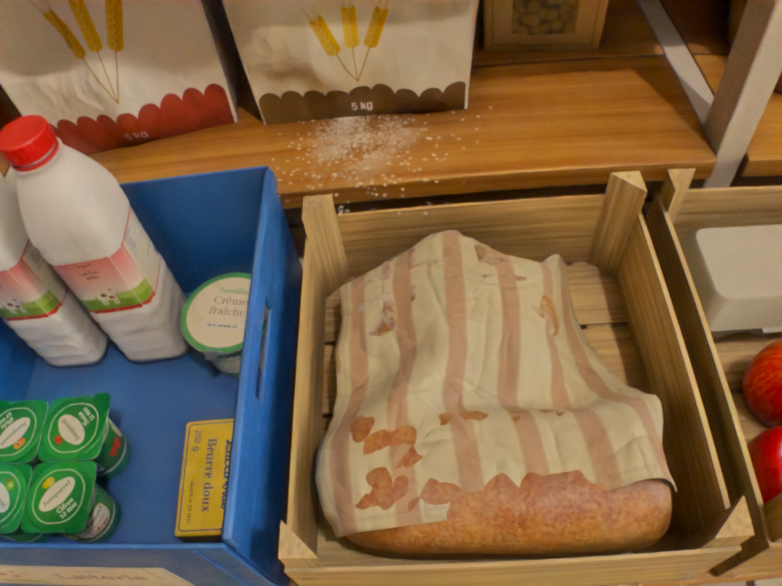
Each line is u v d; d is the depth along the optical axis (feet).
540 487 1.325
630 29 2.198
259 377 2.006
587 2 2.001
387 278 1.779
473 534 1.336
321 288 2.029
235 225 1.925
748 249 1.736
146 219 1.896
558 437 1.374
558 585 1.523
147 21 1.826
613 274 2.015
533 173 1.875
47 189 1.432
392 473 1.383
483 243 2.000
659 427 1.416
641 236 1.742
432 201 2.564
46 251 1.571
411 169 1.930
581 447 1.351
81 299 1.766
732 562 1.422
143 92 1.996
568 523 1.305
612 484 1.304
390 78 1.948
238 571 1.359
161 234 1.956
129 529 1.791
